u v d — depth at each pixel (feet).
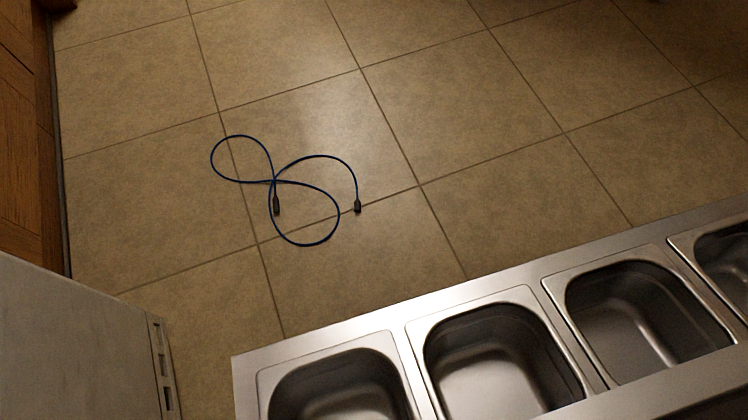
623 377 1.676
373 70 2.836
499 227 2.313
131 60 2.924
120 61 2.922
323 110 2.696
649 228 1.746
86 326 1.367
